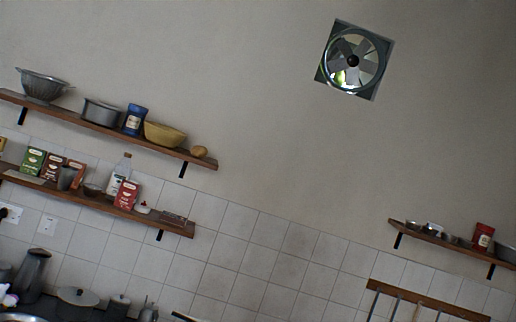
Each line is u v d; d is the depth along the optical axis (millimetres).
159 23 2366
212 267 2447
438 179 2565
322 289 2517
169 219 2266
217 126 2422
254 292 2477
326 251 2509
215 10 2393
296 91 2458
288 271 2492
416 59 2520
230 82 2419
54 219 2342
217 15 2396
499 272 2629
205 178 2428
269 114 2448
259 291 2480
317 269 2509
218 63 2407
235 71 2419
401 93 2520
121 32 2349
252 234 2462
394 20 2497
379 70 2527
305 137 2474
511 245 2629
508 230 2623
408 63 2516
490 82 2571
